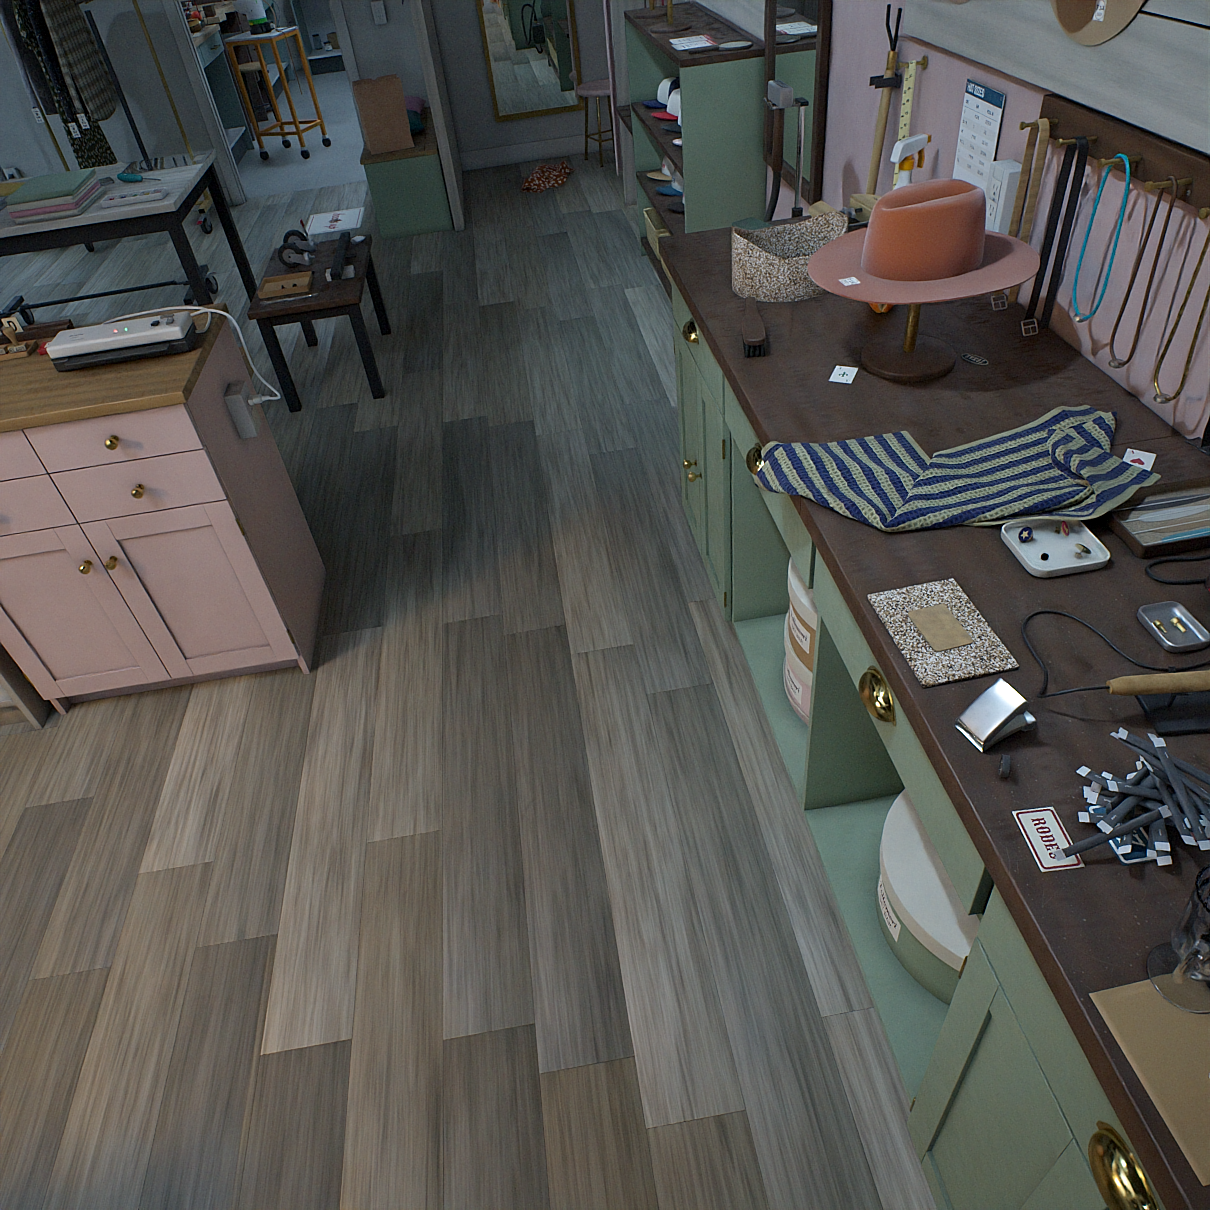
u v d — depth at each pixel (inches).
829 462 54.75
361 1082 65.21
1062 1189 35.53
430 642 100.78
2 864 83.27
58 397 76.29
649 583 104.76
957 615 43.98
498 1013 68.11
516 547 112.64
